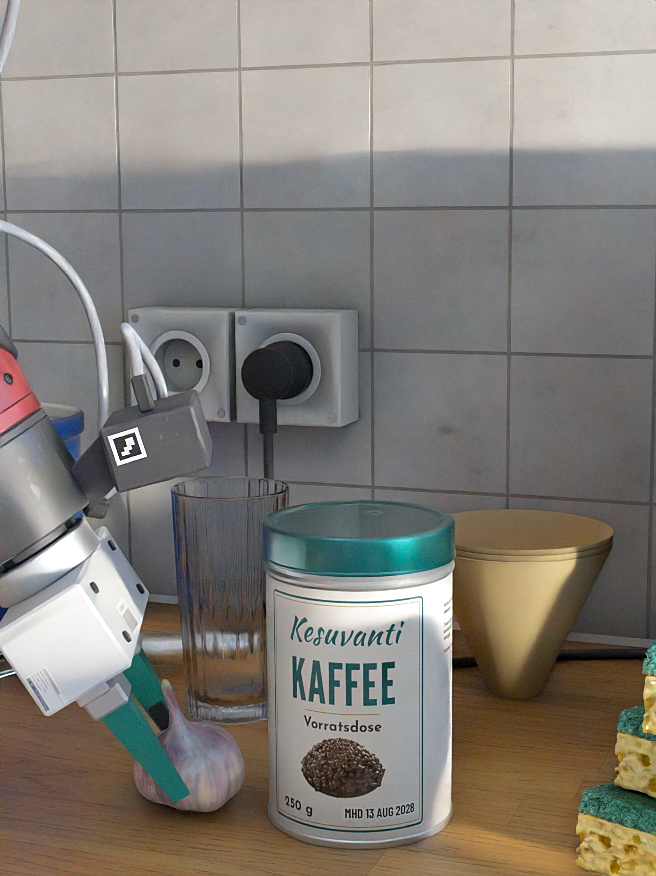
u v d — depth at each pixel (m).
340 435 1.081
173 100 1.088
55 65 1.117
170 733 0.744
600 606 1.033
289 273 1.076
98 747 0.843
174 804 0.734
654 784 0.521
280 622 0.710
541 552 0.862
